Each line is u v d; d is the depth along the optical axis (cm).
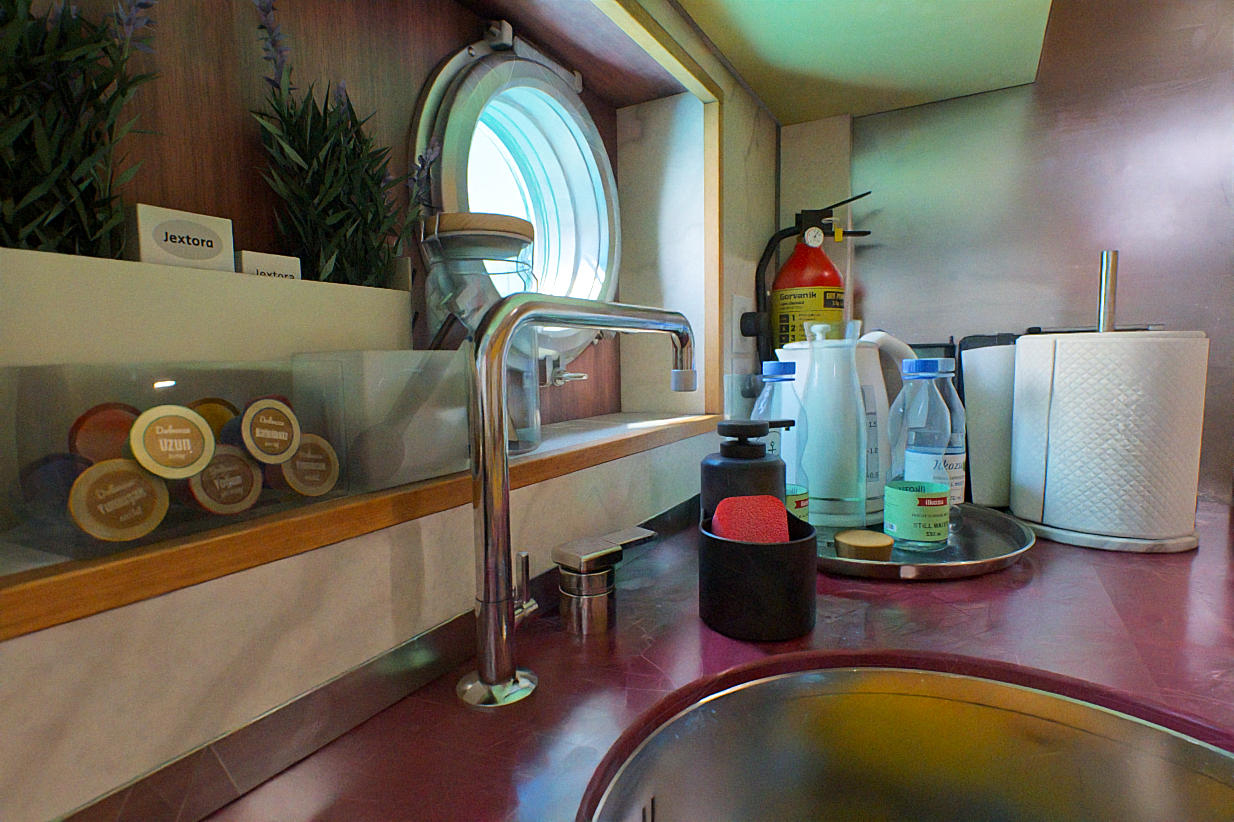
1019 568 60.7
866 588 56.2
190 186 42.0
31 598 23.5
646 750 36.4
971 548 66.8
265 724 31.4
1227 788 34.6
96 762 25.6
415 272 50.9
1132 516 64.9
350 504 35.6
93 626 25.4
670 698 38.8
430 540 41.1
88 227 33.4
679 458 75.4
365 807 29.6
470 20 64.3
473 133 60.6
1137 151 86.3
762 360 91.9
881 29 75.7
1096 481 66.1
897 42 79.0
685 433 76.3
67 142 32.5
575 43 71.1
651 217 88.9
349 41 52.2
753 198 96.8
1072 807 40.5
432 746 34.2
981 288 96.9
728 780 42.3
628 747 35.0
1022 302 94.4
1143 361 63.2
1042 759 41.3
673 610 52.0
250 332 39.7
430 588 41.2
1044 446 69.9
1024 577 58.3
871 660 44.6
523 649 45.5
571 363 82.1
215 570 29.3
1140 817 38.0
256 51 45.6
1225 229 82.5
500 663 38.7
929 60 84.0
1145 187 86.2
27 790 23.8
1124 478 64.8
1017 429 73.7
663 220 88.0
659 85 82.5
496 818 28.8
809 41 78.4
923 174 99.6
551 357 72.8
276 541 31.8
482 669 38.9
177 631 28.1
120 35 36.2
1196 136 83.2
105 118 35.6
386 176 52.3
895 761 44.8
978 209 96.2
